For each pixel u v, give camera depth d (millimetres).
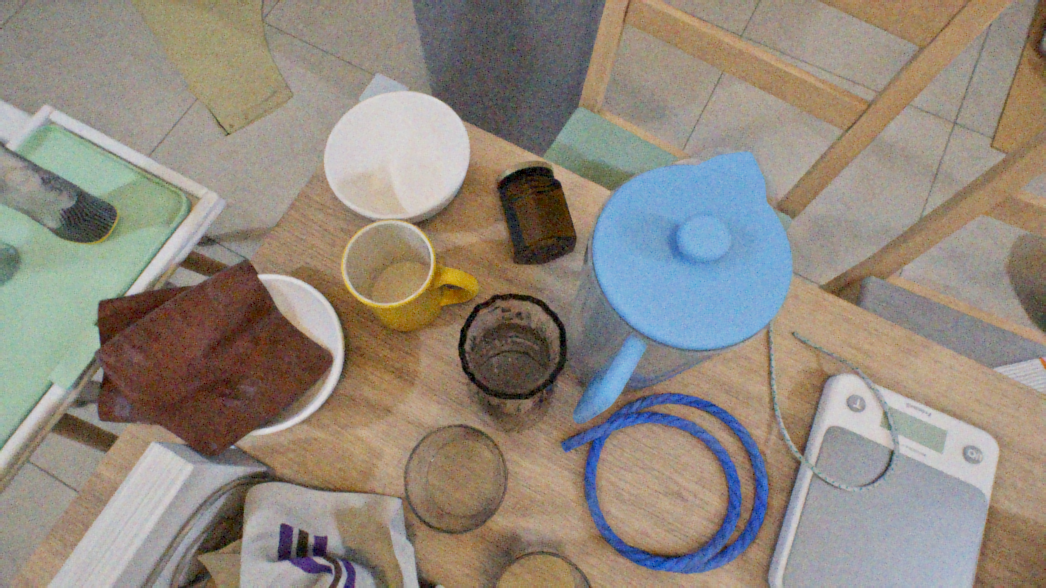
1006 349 847
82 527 499
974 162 1463
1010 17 1602
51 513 1191
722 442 526
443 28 1054
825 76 1539
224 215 1399
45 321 553
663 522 505
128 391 454
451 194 528
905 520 483
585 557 496
